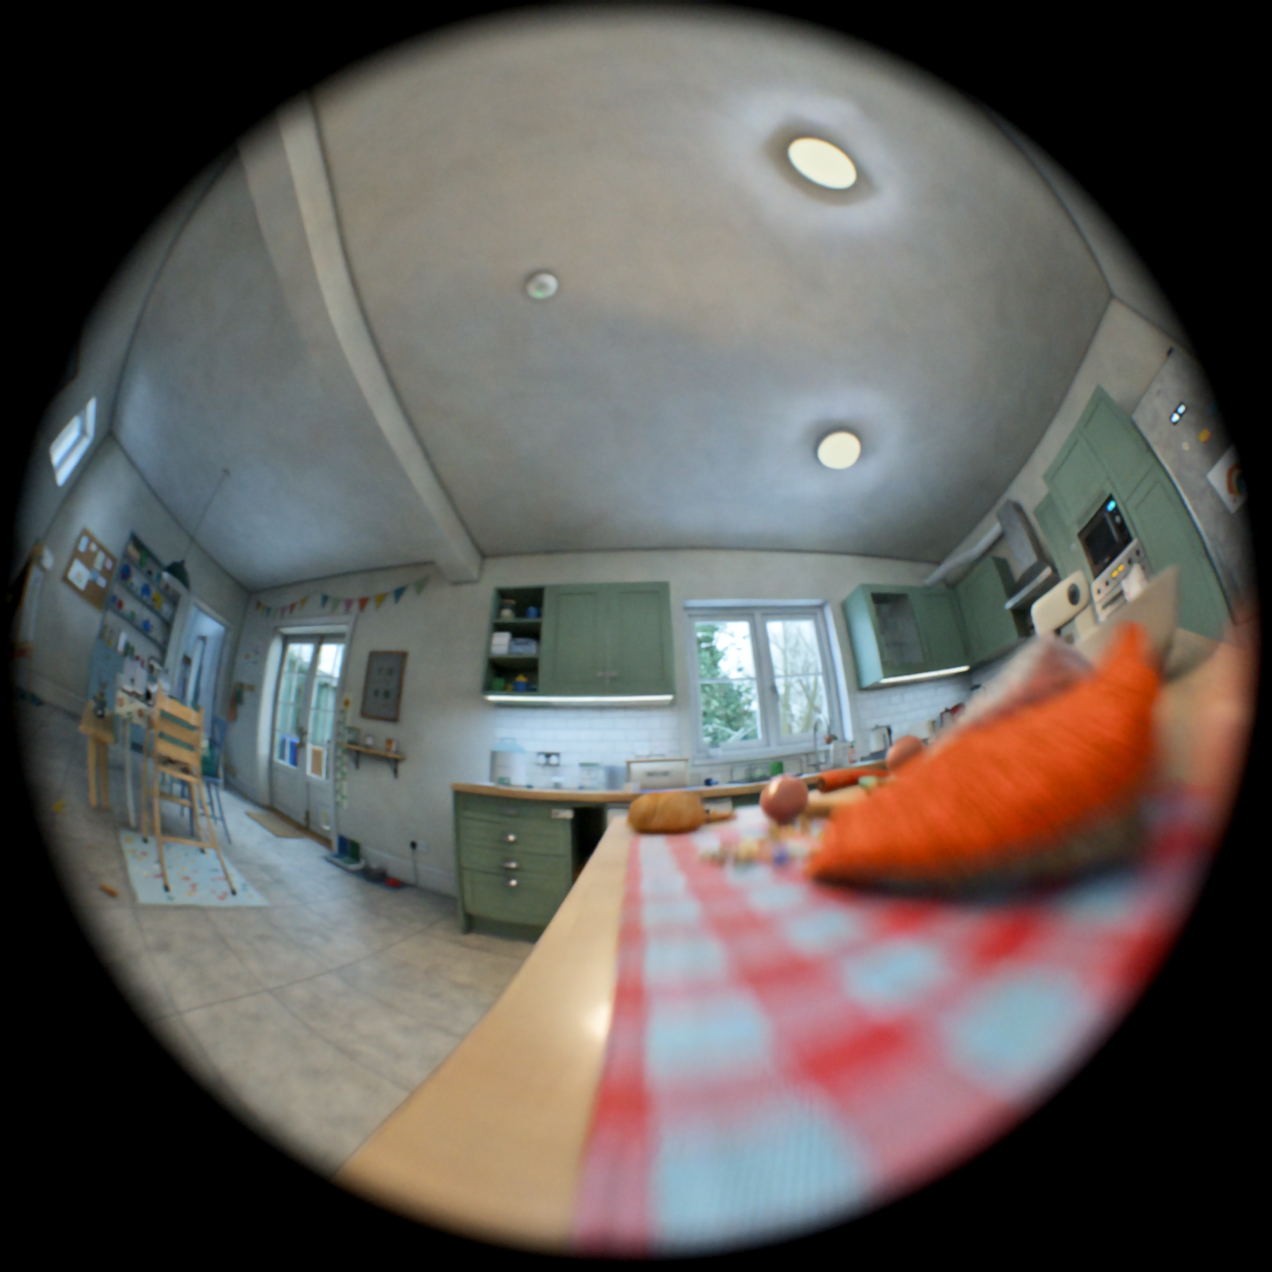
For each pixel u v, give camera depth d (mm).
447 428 1642
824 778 448
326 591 2789
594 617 2274
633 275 951
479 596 2713
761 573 2764
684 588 2714
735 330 1193
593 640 2216
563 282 963
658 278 964
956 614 2253
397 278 689
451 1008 555
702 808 419
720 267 881
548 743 2285
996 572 1760
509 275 880
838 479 2039
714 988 64
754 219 594
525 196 478
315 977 292
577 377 1463
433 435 1665
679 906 147
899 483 1961
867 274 683
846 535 2600
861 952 60
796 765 2194
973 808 67
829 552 2841
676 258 859
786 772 2060
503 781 1875
